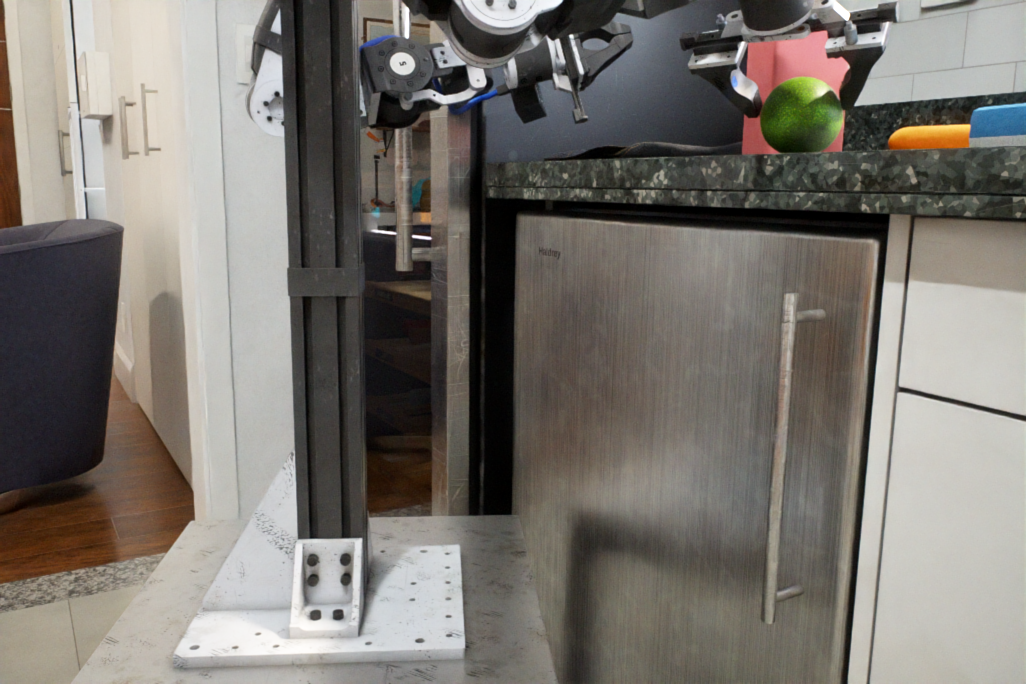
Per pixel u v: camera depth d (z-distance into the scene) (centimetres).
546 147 118.3
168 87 228.4
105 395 239.0
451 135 110.8
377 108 94.9
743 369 78.4
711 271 80.9
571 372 102.7
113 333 238.6
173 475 261.8
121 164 328.1
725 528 82.0
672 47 126.3
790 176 68.6
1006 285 57.4
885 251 66.1
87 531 219.3
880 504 67.5
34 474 223.7
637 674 96.1
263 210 191.3
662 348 87.9
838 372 69.3
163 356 274.1
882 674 68.3
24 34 528.9
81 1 451.2
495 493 123.2
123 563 201.2
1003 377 58.1
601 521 99.8
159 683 71.2
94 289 226.1
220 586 80.9
